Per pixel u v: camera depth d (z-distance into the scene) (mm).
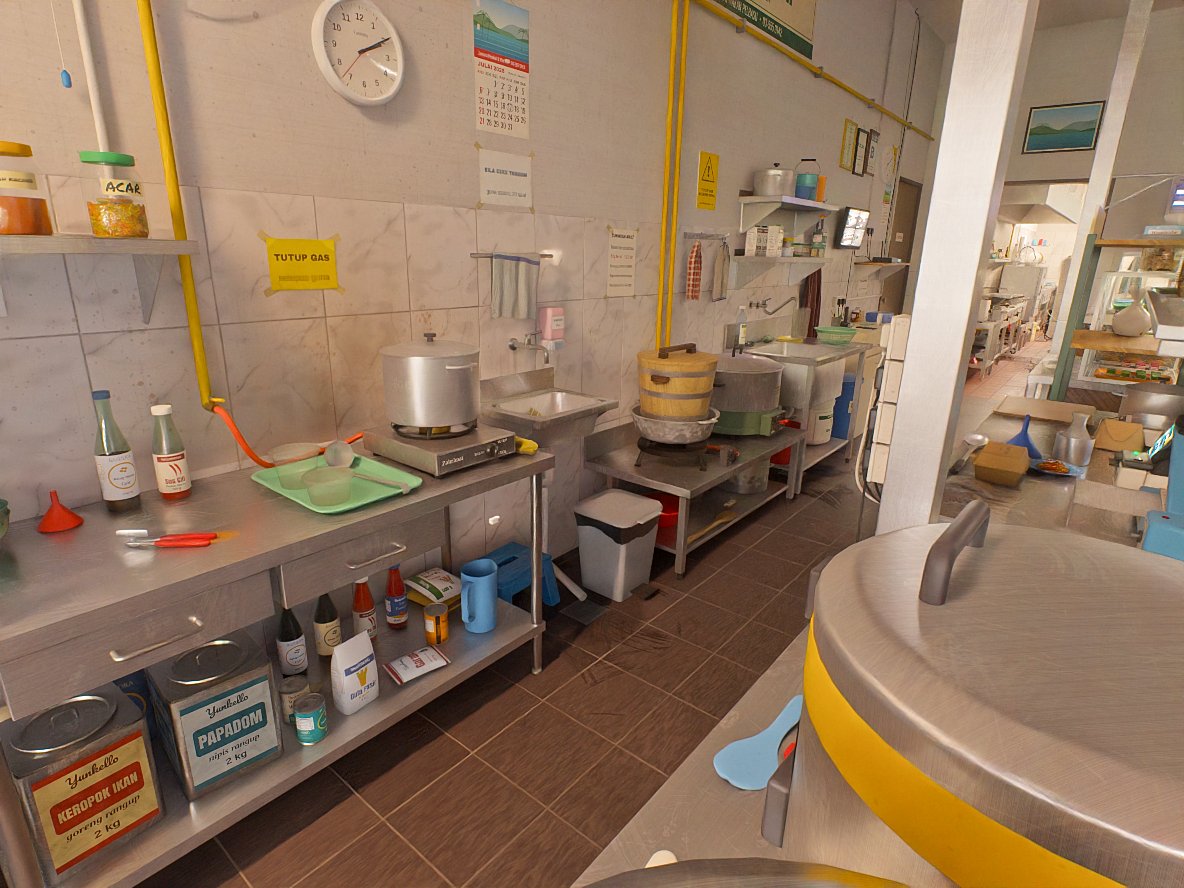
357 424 2099
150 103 1506
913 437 1293
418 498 1644
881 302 6388
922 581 474
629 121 2845
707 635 2482
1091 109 5666
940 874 386
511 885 1493
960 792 366
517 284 2419
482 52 2181
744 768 801
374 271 2036
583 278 2821
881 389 1319
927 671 402
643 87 2872
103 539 1381
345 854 1560
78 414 1519
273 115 1716
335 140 1858
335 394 2018
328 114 1827
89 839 1292
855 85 4727
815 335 4989
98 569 1256
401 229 2080
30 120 1353
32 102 1350
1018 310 9197
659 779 1802
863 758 428
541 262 2600
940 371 1236
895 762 401
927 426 1272
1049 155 5920
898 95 5493
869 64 4854
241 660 1508
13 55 1314
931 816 382
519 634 2115
